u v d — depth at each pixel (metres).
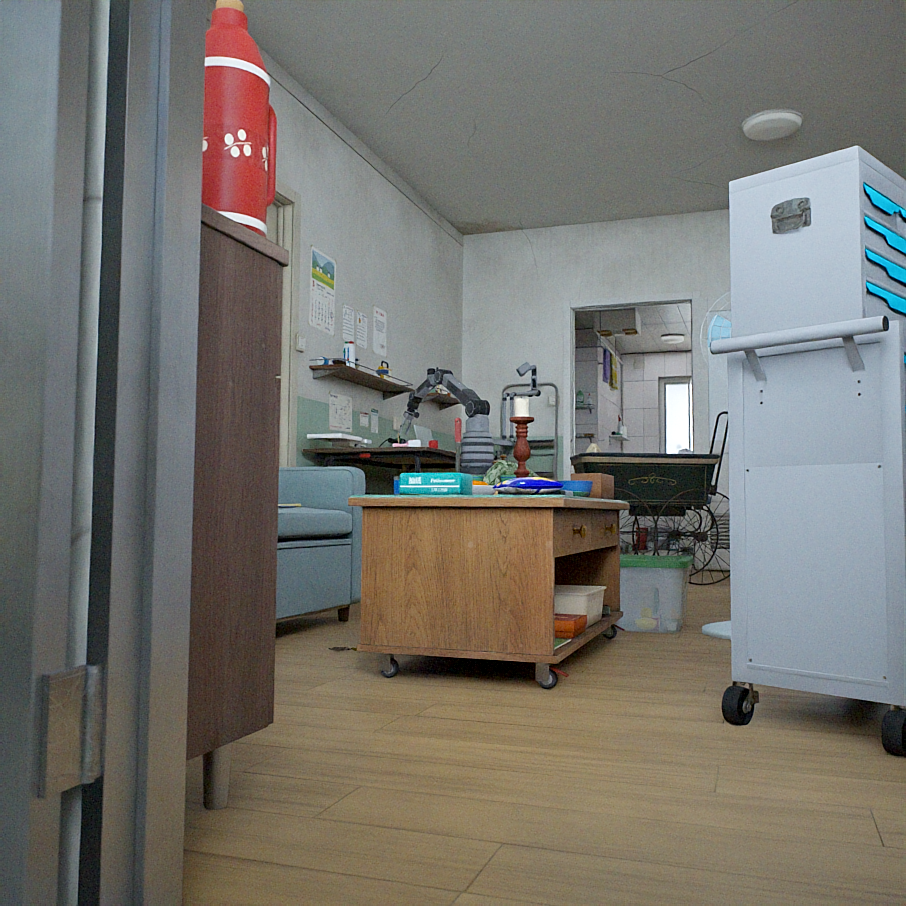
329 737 1.618
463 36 4.309
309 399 4.845
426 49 4.432
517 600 2.062
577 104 5.016
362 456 4.614
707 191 6.351
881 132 5.355
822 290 1.686
